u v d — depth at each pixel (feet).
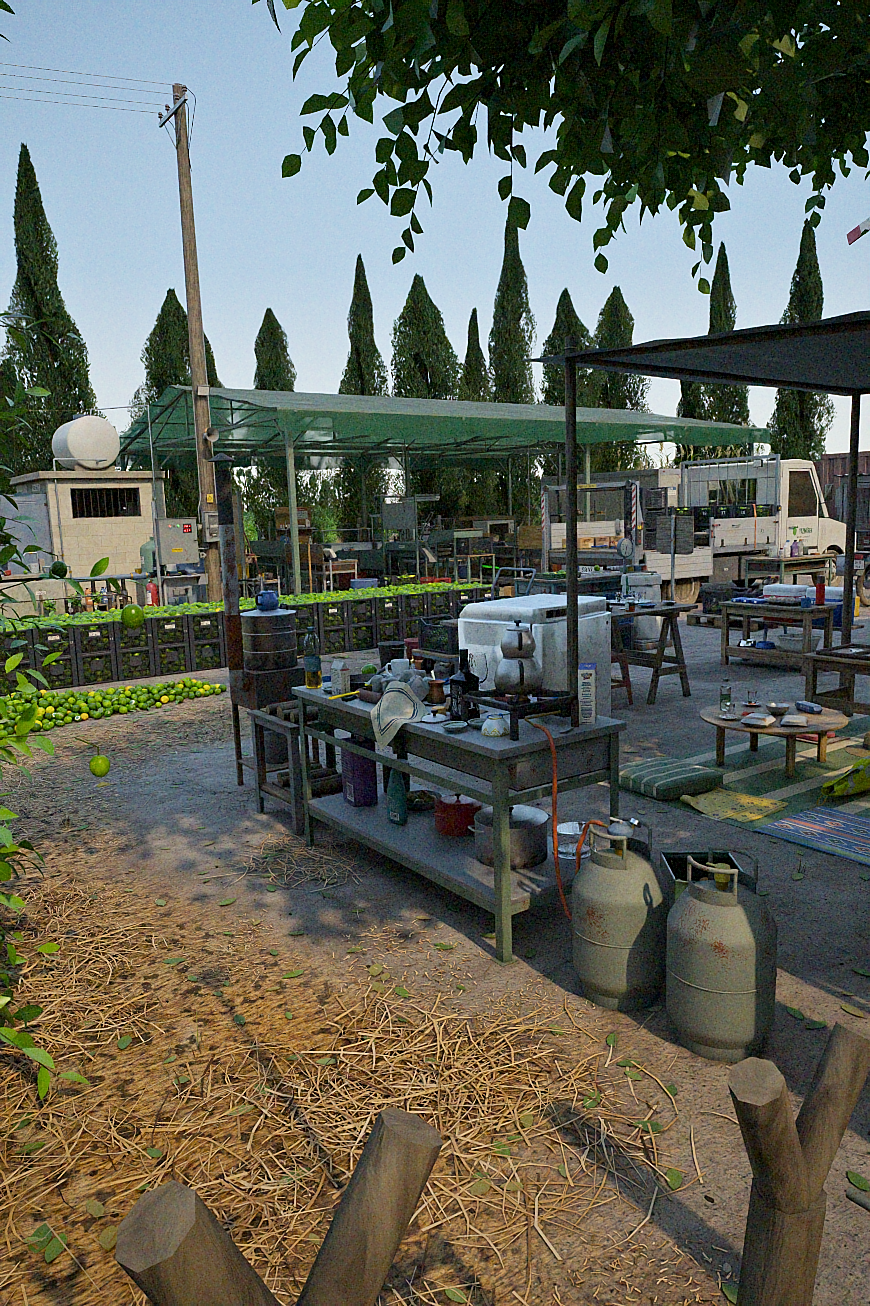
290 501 41.922
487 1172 7.012
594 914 9.070
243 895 12.330
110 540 53.444
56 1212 6.750
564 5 8.139
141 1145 7.443
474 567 63.321
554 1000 9.429
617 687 23.186
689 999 8.293
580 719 10.811
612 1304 5.816
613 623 25.308
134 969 10.375
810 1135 1.655
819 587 26.657
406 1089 7.978
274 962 10.435
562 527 46.724
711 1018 8.188
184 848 14.156
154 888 12.642
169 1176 7.084
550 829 14.536
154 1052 8.747
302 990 9.799
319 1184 6.889
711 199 13.110
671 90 8.891
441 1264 6.171
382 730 11.570
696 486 51.253
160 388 72.749
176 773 18.376
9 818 7.751
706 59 7.416
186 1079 8.291
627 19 8.185
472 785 16.930
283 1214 6.622
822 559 40.121
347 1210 1.079
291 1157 7.201
